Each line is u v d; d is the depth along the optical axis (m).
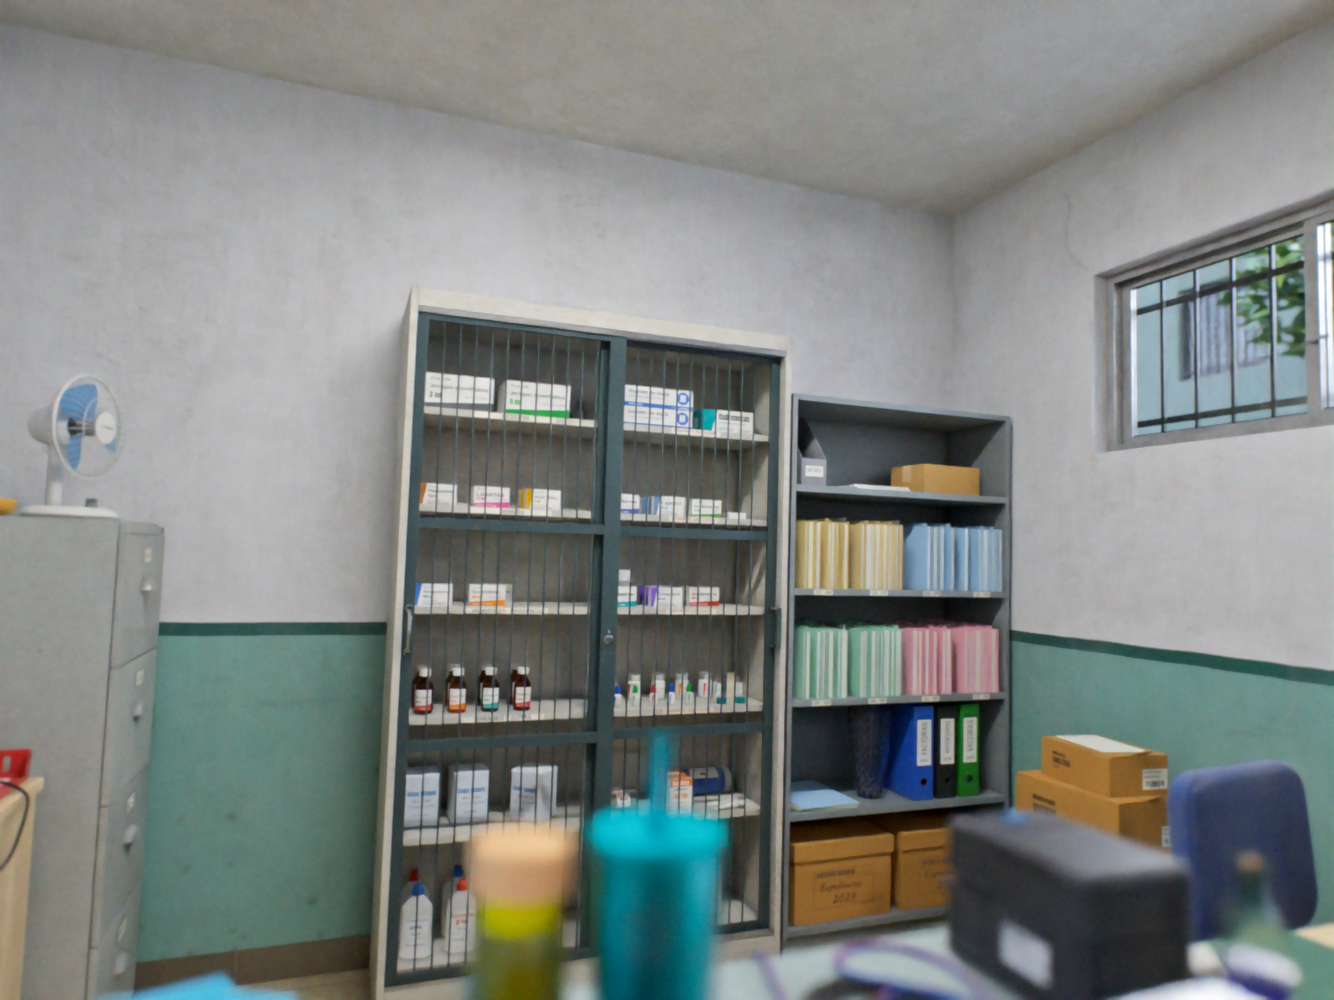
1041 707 2.991
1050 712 2.952
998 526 3.162
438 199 2.811
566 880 0.522
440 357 2.759
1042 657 2.997
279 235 2.634
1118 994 0.695
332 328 2.674
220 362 2.557
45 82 2.435
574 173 2.983
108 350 2.456
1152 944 0.711
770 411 2.830
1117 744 2.514
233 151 2.600
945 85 2.579
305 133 2.675
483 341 2.803
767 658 2.773
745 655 2.981
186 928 2.450
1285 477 2.258
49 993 1.920
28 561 1.948
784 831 2.747
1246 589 2.339
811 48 2.412
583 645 2.878
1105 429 2.865
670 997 0.497
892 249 3.444
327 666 2.618
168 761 2.456
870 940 2.848
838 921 2.813
